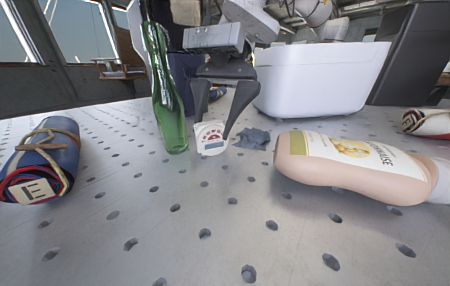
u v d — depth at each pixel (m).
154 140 0.339
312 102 0.390
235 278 0.111
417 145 0.281
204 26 0.202
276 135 0.342
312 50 0.331
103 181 0.216
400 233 0.137
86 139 0.356
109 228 0.150
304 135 0.186
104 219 0.160
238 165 0.240
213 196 0.183
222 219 0.154
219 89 0.807
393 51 0.473
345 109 0.413
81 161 0.267
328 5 0.539
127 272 0.117
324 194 0.181
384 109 0.506
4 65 1.573
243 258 0.122
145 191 0.194
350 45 0.333
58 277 0.115
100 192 0.197
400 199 0.137
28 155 0.173
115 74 2.066
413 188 0.132
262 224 0.148
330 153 0.158
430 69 0.467
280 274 0.113
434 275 0.108
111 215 0.169
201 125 0.244
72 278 0.115
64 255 0.129
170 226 0.149
